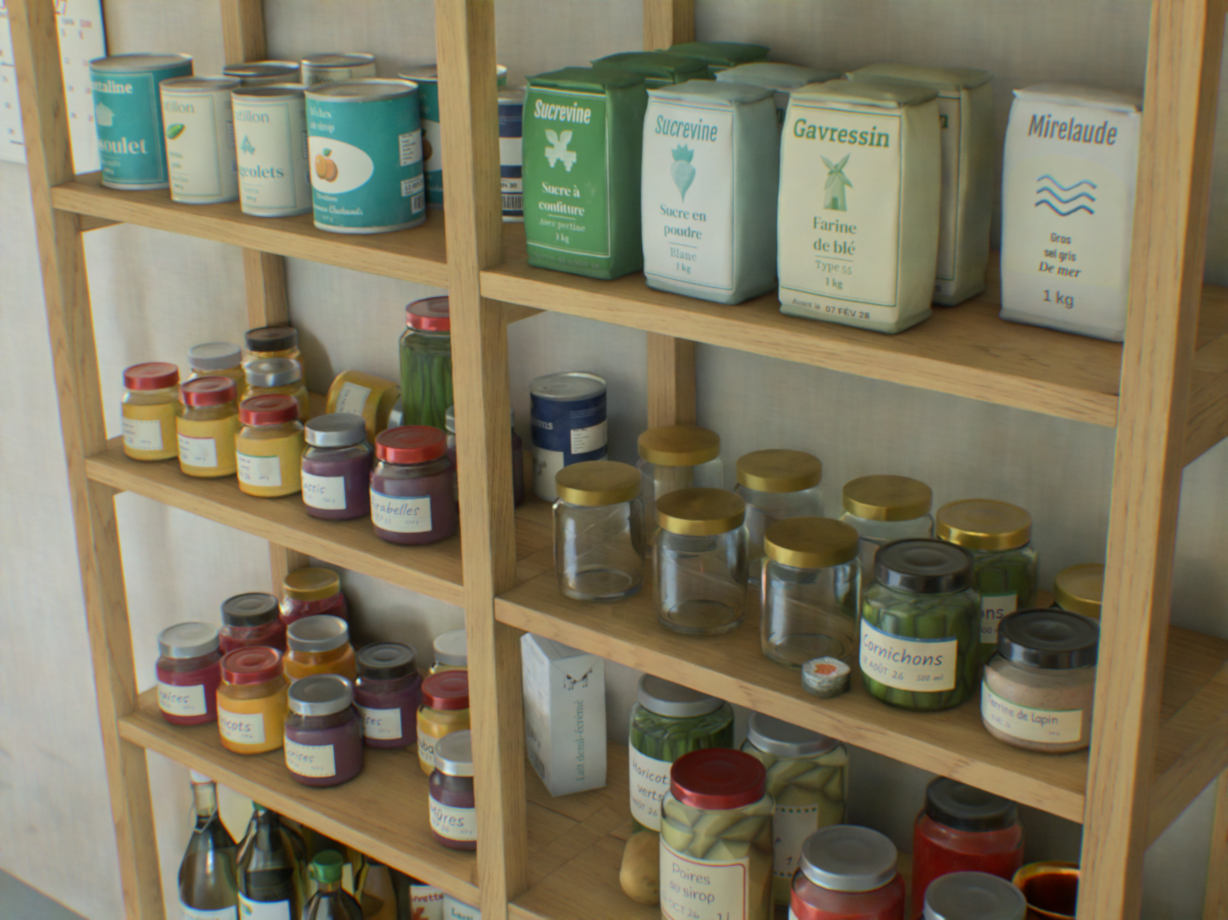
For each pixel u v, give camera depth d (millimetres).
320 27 1945
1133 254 1115
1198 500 1463
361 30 1908
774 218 1368
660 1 1608
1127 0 1383
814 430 1685
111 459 1915
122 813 2077
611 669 1944
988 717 1327
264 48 1997
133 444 1900
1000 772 1291
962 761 1309
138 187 1792
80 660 2631
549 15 1743
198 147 1707
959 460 1595
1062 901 1563
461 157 1449
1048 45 1433
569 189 1424
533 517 1744
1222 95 1358
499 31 1788
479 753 1645
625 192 1417
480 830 1676
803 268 1306
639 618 1531
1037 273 1277
